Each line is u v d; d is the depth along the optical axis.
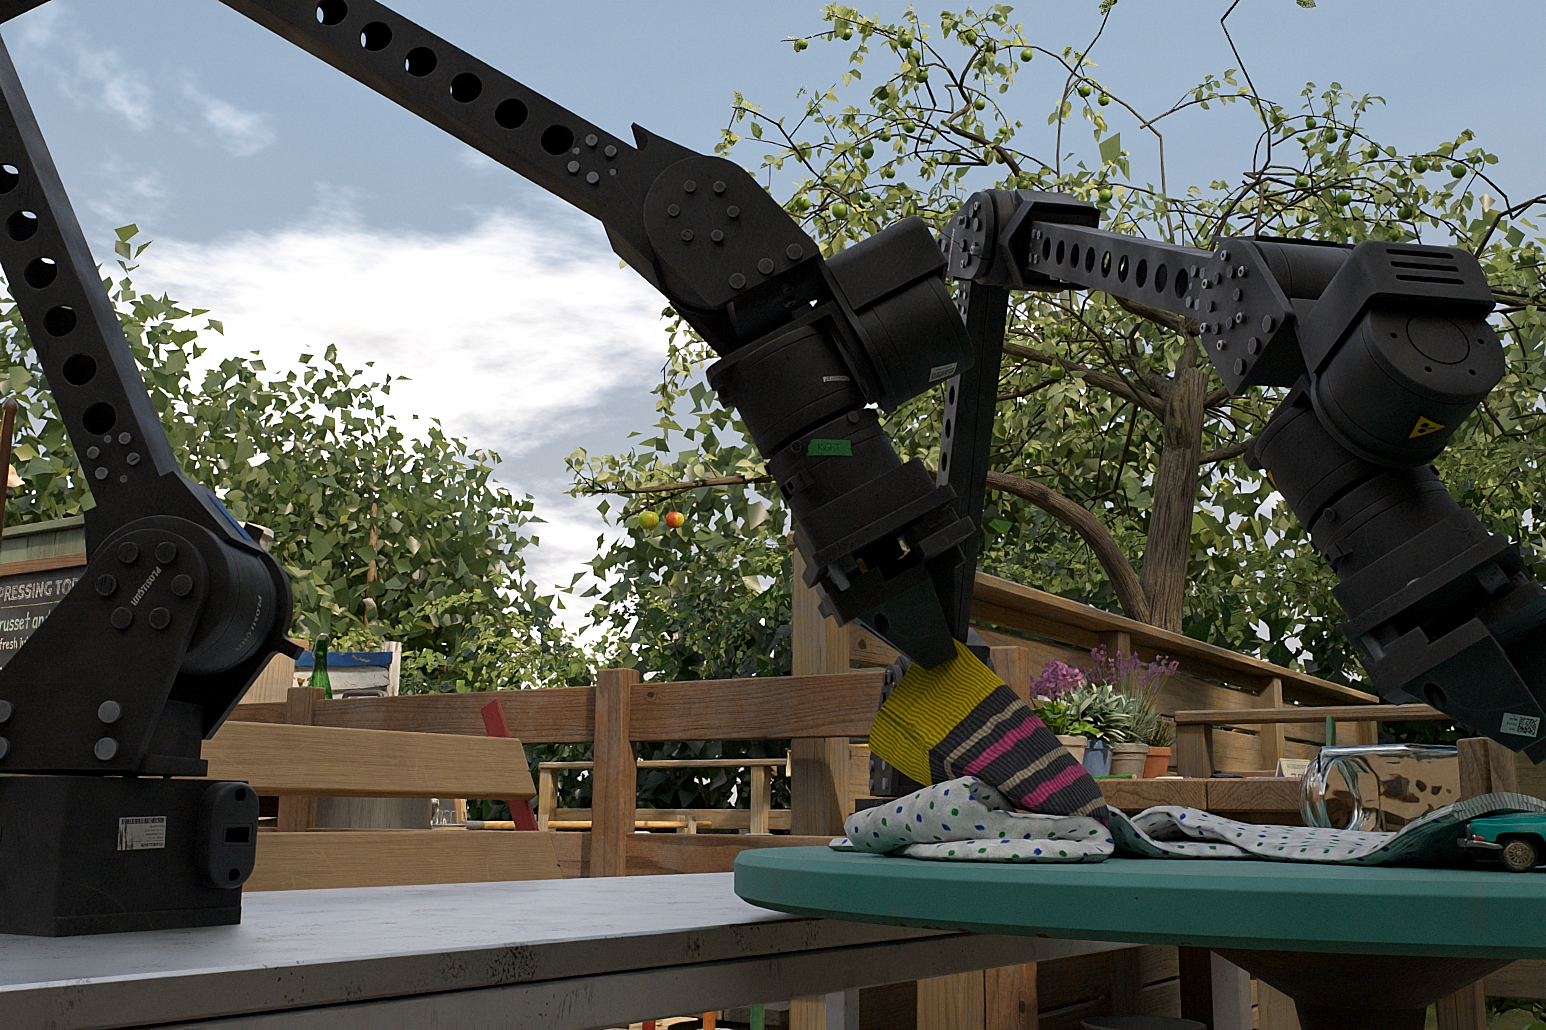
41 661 0.670
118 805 0.661
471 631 9.934
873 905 0.562
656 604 9.613
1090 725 2.674
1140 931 0.486
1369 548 0.627
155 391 22.597
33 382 23.029
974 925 0.525
